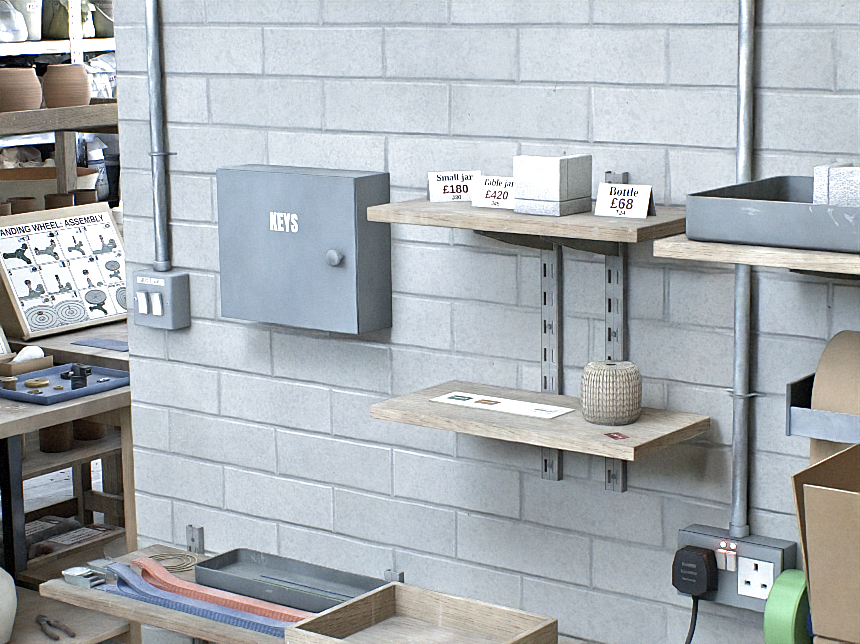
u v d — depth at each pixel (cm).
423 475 266.7
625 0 235.0
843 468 177.5
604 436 225.6
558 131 244.0
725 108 228.9
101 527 572.5
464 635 239.2
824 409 207.4
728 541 232.9
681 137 233.2
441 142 255.8
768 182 219.6
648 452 223.3
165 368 295.3
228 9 275.6
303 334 276.5
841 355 208.1
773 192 220.9
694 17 229.5
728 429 235.5
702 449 238.2
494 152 250.7
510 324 253.4
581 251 244.7
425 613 243.9
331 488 277.8
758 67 225.4
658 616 246.2
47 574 497.6
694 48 230.2
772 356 230.2
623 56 236.4
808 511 165.8
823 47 219.9
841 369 207.0
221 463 291.0
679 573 234.5
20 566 500.5
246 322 283.1
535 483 255.0
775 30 223.3
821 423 205.1
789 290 227.4
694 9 229.4
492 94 249.4
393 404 244.2
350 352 271.5
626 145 238.1
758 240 199.1
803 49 221.5
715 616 240.9
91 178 728.4
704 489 238.9
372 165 263.7
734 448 232.6
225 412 288.7
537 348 251.3
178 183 287.3
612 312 241.6
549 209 227.0
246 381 285.0
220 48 277.8
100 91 986.7
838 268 192.4
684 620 243.8
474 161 252.9
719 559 233.4
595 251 235.1
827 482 174.7
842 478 177.2
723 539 233.4
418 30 255.2
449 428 236.7
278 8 269.7
